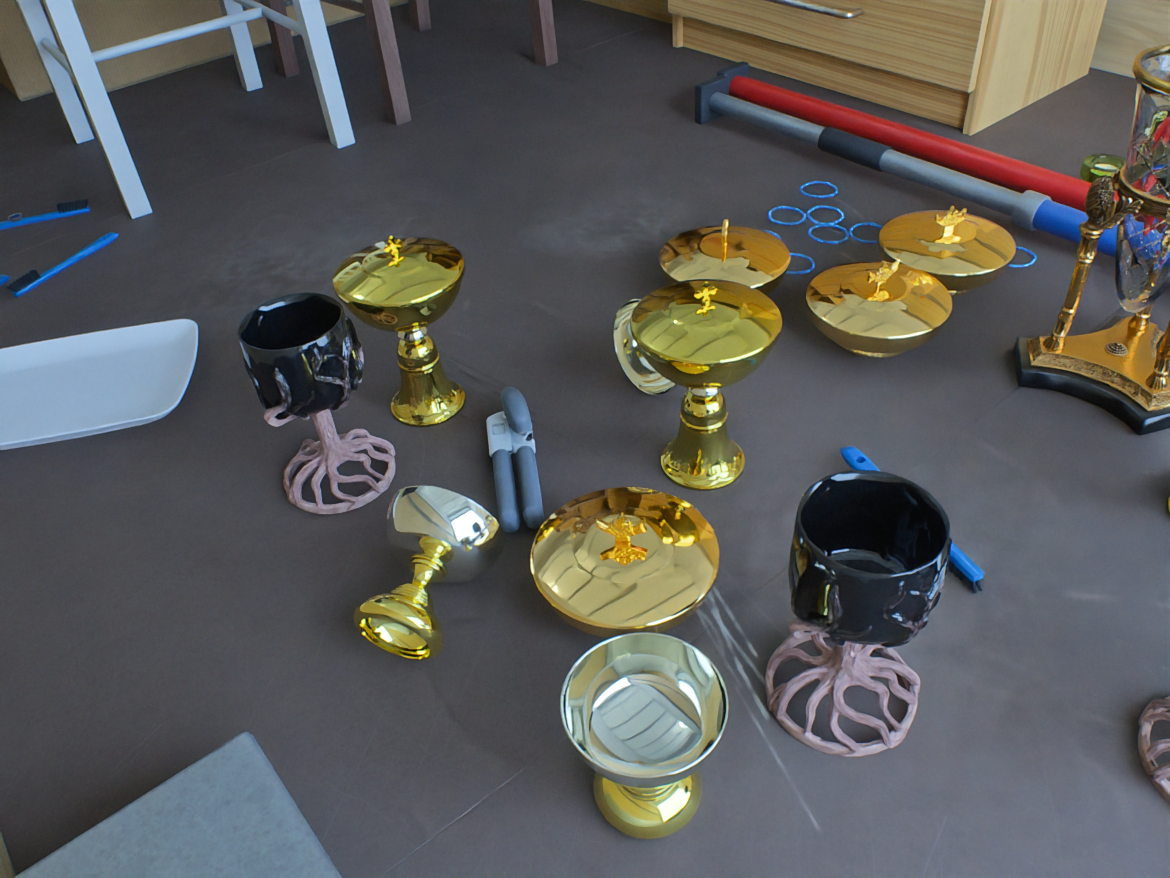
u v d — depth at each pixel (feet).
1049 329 3.705
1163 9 5.280
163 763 2.524
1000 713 2.440
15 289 4.554
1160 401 3.174
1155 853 2.131
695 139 5.351
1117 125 5.087
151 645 2.841
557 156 5.320
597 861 2.230
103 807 2.436
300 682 2.695
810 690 2.542
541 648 2.721
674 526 2.746
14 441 3.533
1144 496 2.982
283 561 3.068
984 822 2.223
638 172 5.078
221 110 6.350
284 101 6.379
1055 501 2.998
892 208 4.555
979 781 2.303
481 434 3.485
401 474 3.350
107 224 5.128
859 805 2.283
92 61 4.663
